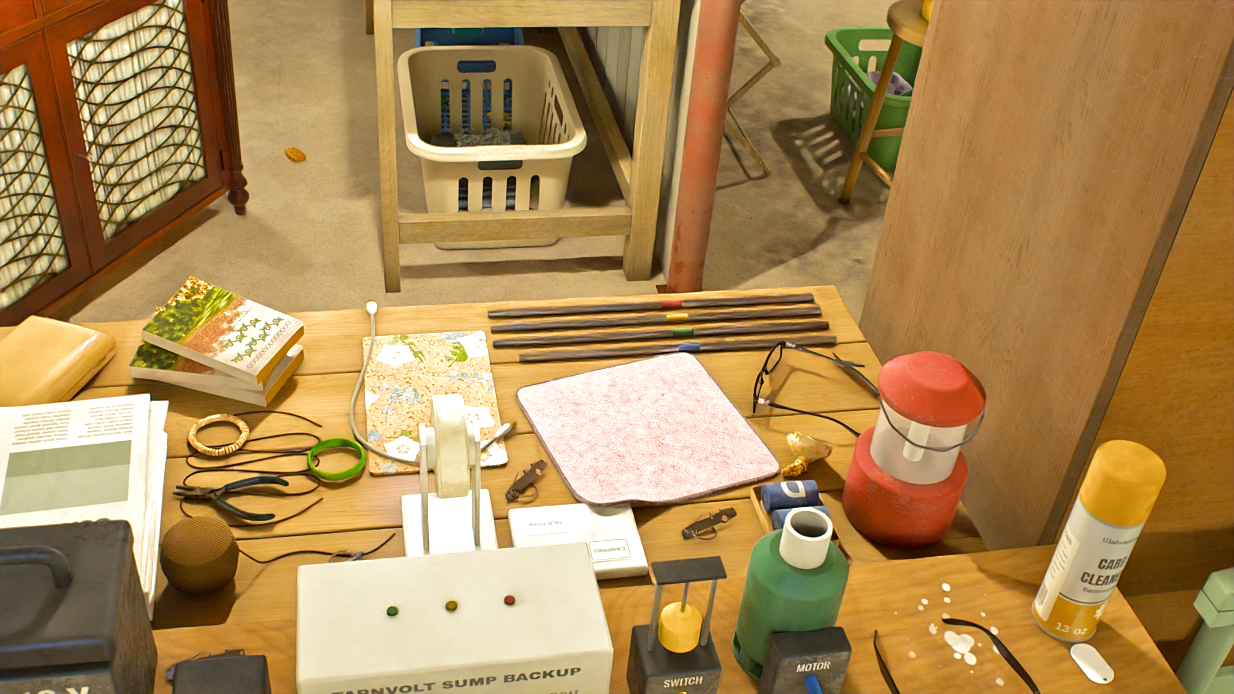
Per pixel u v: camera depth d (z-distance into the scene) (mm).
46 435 1352
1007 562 1297
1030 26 1348
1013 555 1306
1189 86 1092
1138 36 1160
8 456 1321
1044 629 1221
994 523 1493
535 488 1450
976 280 1505
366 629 1021
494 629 1031
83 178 2773
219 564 1257
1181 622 1551
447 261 3251
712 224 3502
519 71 3624
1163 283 1187
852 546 1413
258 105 3902
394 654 1002
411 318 1710
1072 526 1157
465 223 3041
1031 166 1364
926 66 1603
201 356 1521
